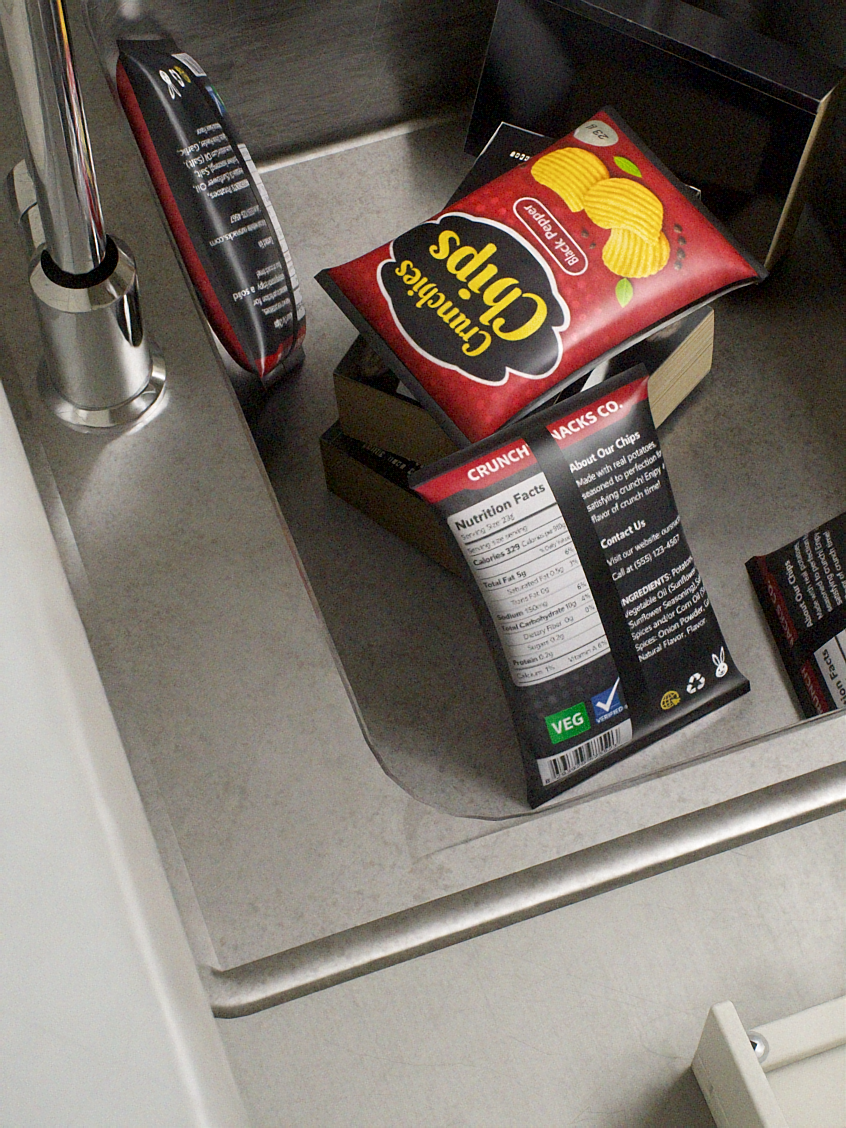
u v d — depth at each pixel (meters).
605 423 1.020
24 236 0.936
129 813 0.191
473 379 1.025
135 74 1.050
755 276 1.064
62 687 0.195
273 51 1.190
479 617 1.035
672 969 0.845
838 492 1.149
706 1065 0.803
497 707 1.088
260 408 1.172
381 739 1.080
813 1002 0.840
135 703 0.895
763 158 1.153
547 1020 0.835
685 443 1.163
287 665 0.904
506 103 1.206
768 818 0.871
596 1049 0.830
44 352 0.941
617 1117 0.818
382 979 0.843
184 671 0.902
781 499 1.147
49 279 0.928
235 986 0.837
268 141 1.240
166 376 0.966
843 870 0.865
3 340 0.980
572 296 1.038
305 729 0.890
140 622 0.913
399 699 1.090
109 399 0.947
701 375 1.168
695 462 1.158
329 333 1.195
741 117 1.147
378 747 1.078
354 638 1.106
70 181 0.844
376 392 1.067
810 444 1.164
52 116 0.813
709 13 1.173
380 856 0.864
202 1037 0.181
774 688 1.095
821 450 1.162
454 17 1.216
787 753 0.887
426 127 1.265
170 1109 0.176
